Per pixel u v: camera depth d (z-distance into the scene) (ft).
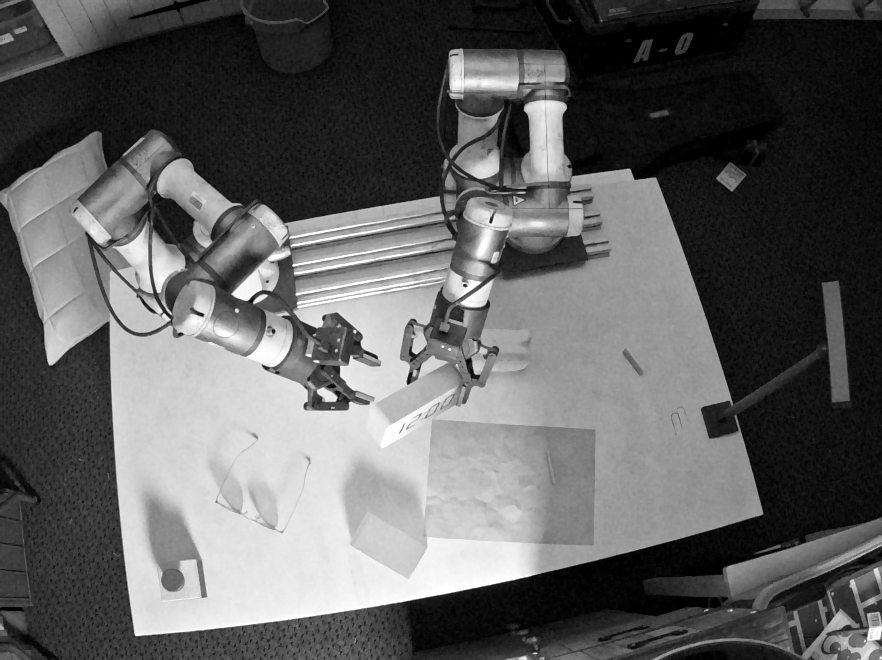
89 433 6.494
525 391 4.137
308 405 2.892
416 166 7.615
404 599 3.704
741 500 3.909
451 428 4.052
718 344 6.928
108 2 7.514
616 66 7.859
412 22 8.405
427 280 4.277
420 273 4.303
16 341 6.824
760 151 7.470
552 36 8.160
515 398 4.121
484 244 2.915
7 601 5.394
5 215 7.388
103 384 6.679
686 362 4.213
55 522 6.158
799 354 6.900
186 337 4.225
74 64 8.225
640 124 7.261
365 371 4.167
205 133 7.770
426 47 8.249
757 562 3.915
